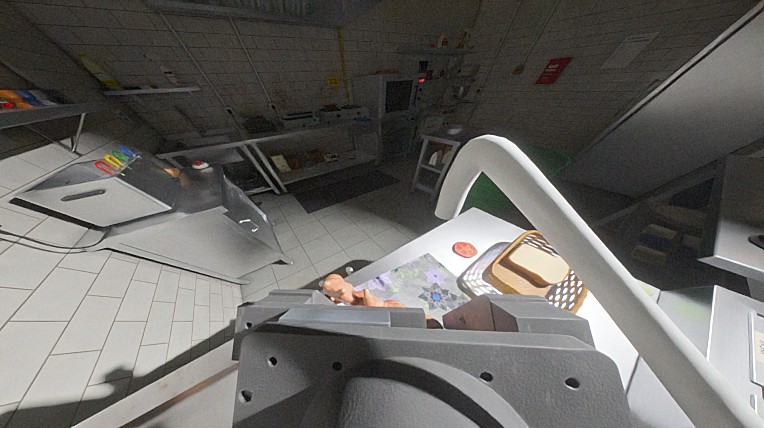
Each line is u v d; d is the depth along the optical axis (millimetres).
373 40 1999
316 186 2374
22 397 331
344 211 1881
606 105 2007
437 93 3072
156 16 1223
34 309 406
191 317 744
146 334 566
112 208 573
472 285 384
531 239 445
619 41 1740
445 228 533
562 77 2139
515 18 2167
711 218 442
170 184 764
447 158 1560
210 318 827
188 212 668
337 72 2044
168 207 660
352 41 1904
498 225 534
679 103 1359
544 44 2106
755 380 207
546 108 2392
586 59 1941
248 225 955
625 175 1764
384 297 371
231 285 1139
